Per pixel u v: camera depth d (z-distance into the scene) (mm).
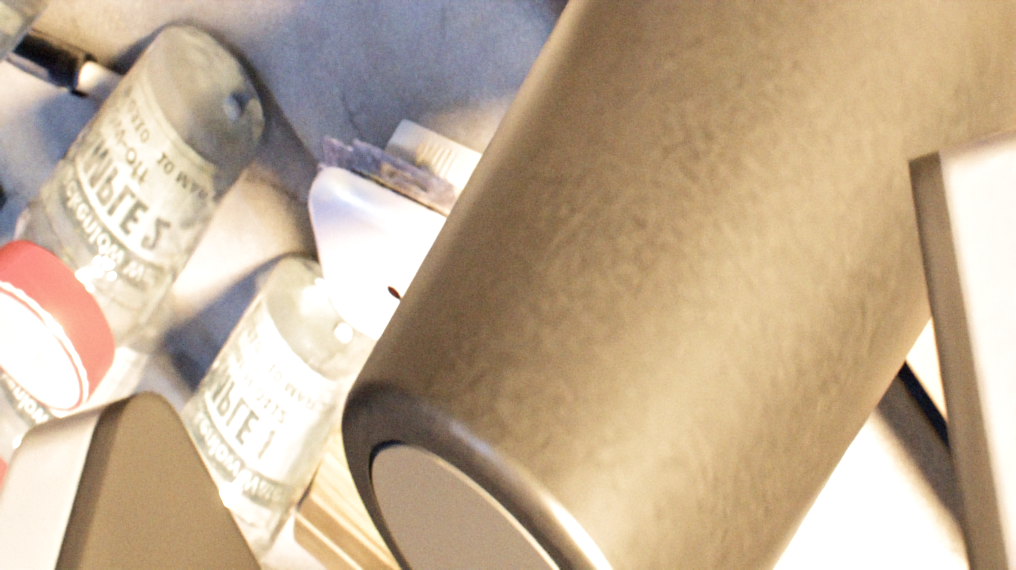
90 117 628
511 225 253
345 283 536
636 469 237
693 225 250
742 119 257
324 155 574
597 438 236
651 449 239
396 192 517
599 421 237
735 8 265
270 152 587
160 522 88
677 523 240
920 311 281
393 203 507
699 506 242
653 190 251
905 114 269
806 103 261
